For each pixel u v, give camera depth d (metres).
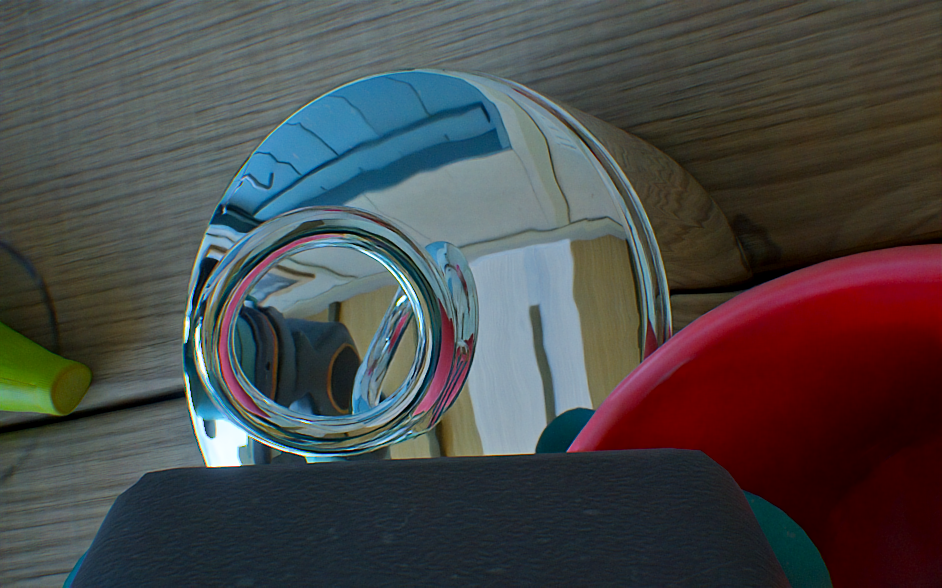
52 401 0.321
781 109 0.260
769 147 0.261
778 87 0.261
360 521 0.063
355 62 0.306
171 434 0.323
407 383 0.209
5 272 0.351
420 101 0.222
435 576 0.058
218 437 0.236
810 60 0.258
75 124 0.344
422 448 0.214
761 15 0.263
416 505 0.064
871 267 0.155
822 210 0.255
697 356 0.165
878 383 0.201
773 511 0.140
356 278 0.221
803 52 0.259
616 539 0.060
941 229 0.246
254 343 0.231
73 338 0.339
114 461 0.330
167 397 0.338
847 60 0.255
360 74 0.305
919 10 0.249
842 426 0.217
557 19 0.283
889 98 0.251
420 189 0.218
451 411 0.212
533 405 0.207
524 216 0.210
